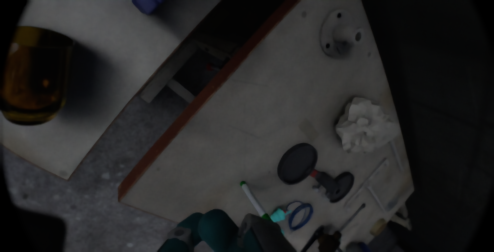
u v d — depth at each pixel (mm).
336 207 688
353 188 688
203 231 124
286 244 89
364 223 888
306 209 603
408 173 901
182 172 366
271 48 348
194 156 364
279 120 419
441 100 475
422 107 556
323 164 549
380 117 420
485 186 552
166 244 133
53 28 210
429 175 856
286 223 586
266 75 364
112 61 254
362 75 479
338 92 464
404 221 2159
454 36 325
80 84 247
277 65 366
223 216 129
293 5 336
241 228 116
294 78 394
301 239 669
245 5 888
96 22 230
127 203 341
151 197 358
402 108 640
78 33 225
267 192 492
